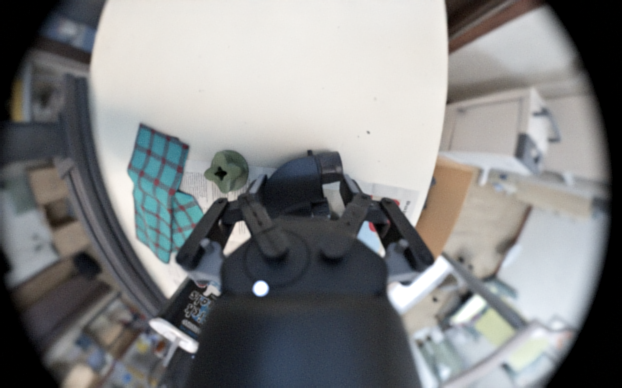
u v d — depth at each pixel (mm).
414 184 159
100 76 94
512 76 196
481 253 1082
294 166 126
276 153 147
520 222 1012
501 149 259
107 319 995
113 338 1211
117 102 114
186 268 55
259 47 113
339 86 128
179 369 183
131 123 126
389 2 90
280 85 127
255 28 105
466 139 397
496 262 1211
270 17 101
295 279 53
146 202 152
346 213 79
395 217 81
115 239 158
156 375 1073
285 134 142
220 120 135
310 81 126
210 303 145
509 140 229
